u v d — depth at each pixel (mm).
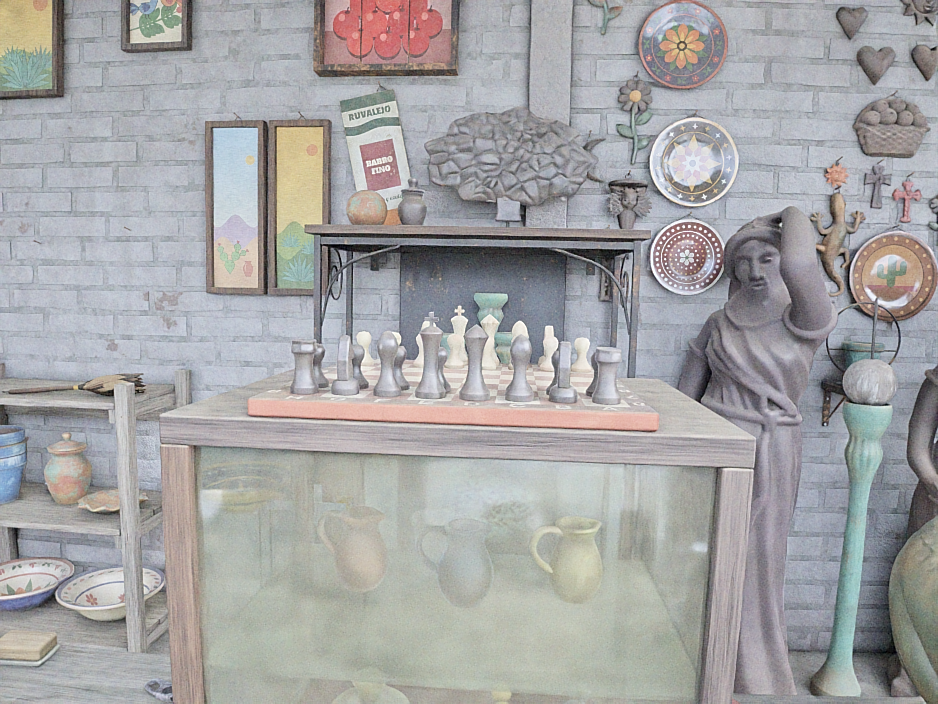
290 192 2319
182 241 2390
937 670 575
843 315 2236
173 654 481
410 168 2296
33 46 2335
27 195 2414
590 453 441
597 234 1831
